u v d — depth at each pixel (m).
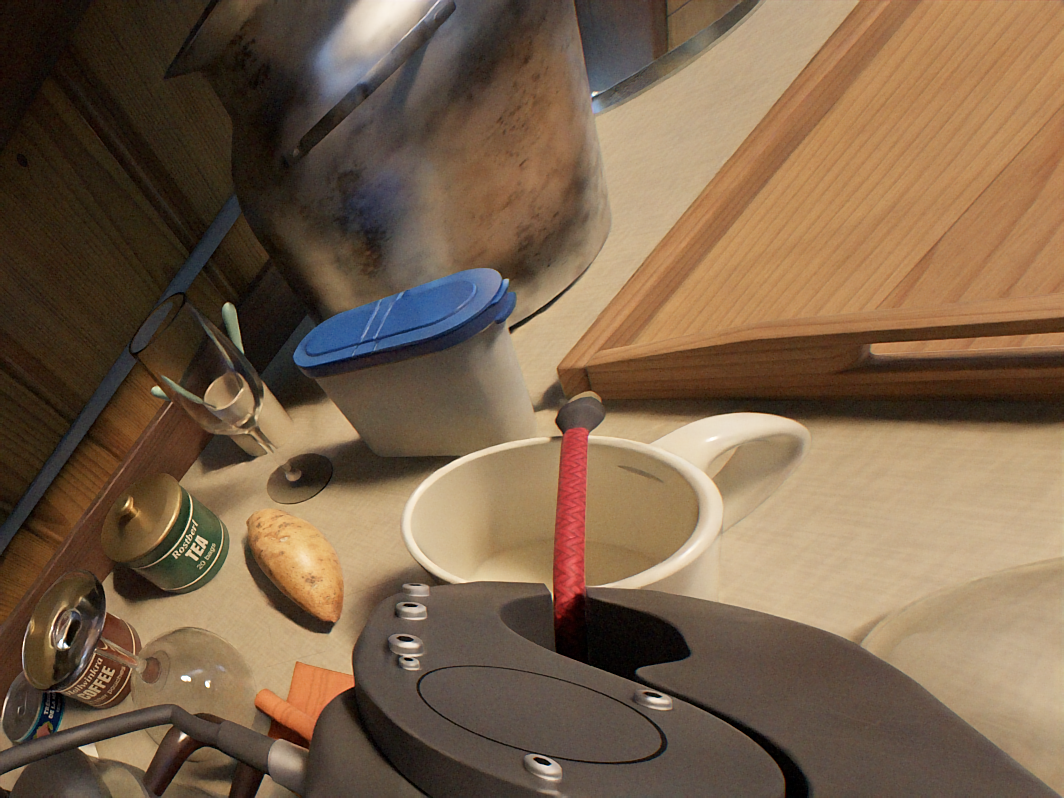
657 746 0.054
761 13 0.251
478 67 0.191
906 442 0.146
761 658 0.064
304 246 0.276
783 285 0.183
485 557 0.218
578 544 0.121
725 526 0.155
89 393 0.444
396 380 0.231
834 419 0.160
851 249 0.173
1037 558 0.122
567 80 0.201
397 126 0.208
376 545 0.275
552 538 0.203
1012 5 0.171
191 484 0.476
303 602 0.267
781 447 0.135
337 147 0.222
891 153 0.177
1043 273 0.138
